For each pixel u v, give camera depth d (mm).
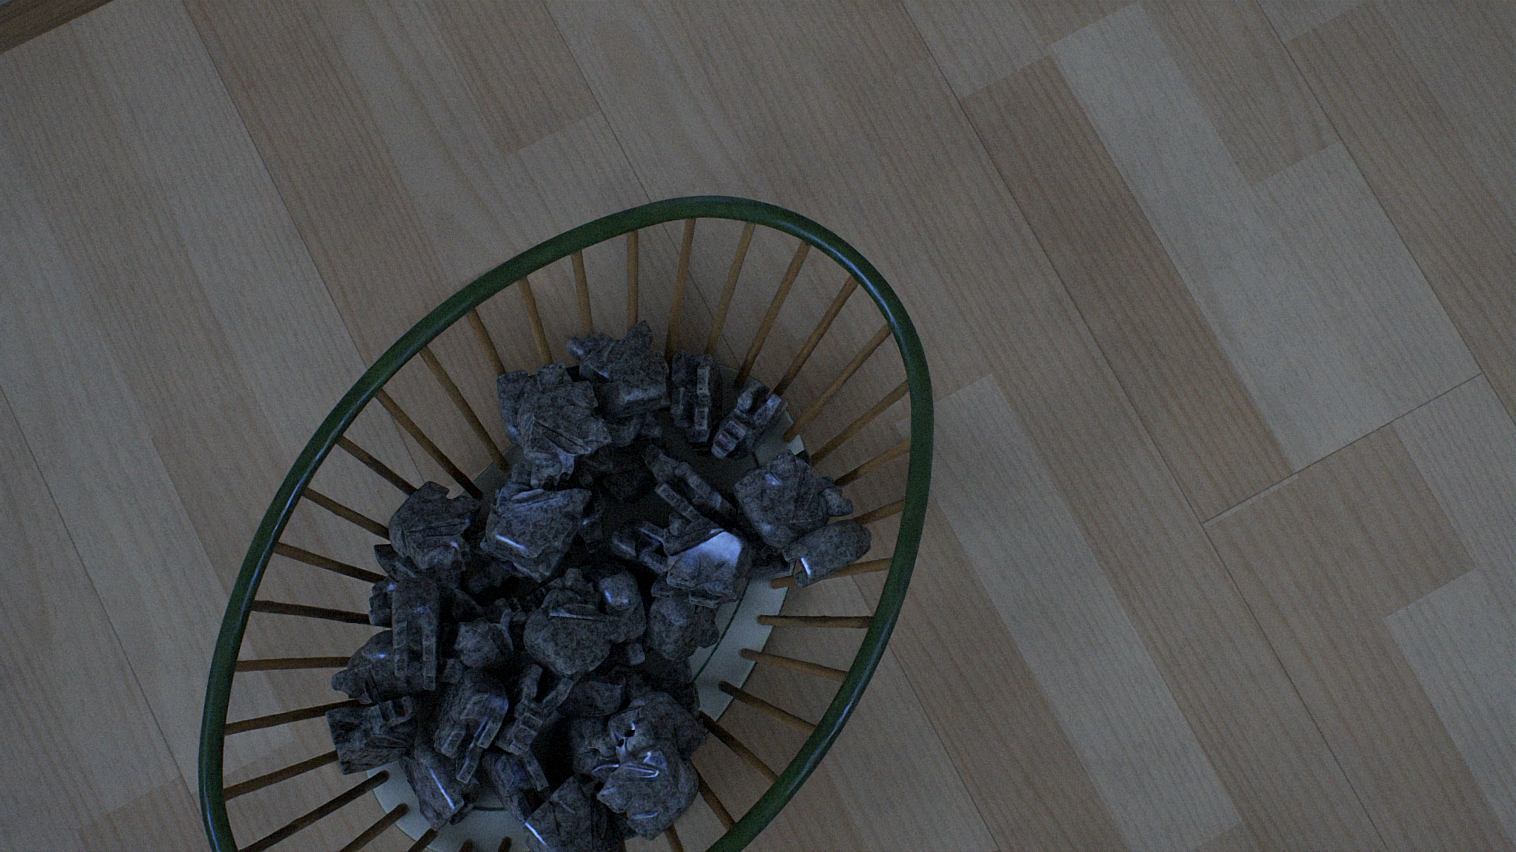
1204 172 1215
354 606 1156
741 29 1229
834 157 1214
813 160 1213
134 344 1185
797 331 1192
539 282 1196
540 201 1206
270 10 1227
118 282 1192
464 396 1181
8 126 1210
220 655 1025
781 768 1141
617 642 1077
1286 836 1138
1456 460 1182
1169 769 1144
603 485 1141
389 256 1198
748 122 1217
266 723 1050
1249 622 1161
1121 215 1209
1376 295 1201
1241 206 1211
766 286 1197
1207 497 1176
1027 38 1230
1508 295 1202
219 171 1207
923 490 1047
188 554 1161
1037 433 1182
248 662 1041
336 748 1061
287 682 1147
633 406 1102
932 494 1174
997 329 1194
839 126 1217
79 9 1216
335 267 1196
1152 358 1192
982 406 1185
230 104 1215
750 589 1142
